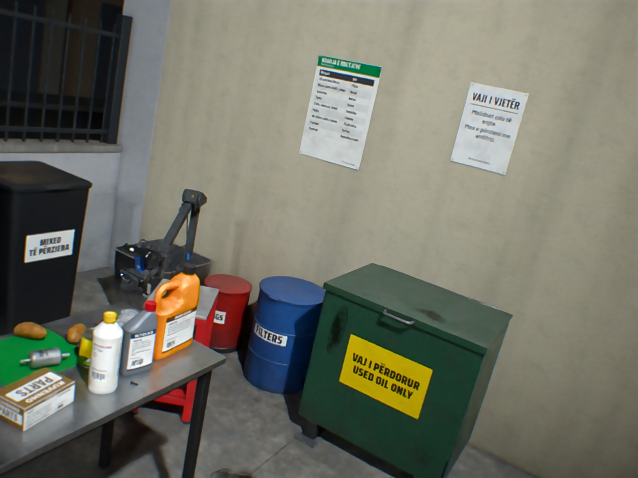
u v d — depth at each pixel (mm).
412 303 2597
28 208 2890
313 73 3241
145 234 4119
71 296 3347
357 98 3115
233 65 3524
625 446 2629
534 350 2797
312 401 2759
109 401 1549
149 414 2709
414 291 2771
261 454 2603
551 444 2808
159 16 3792
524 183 2724
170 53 3781
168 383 1700
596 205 2571
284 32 3306
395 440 2548
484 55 2743
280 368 3096
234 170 3622
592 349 2656
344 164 3208
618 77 2458
